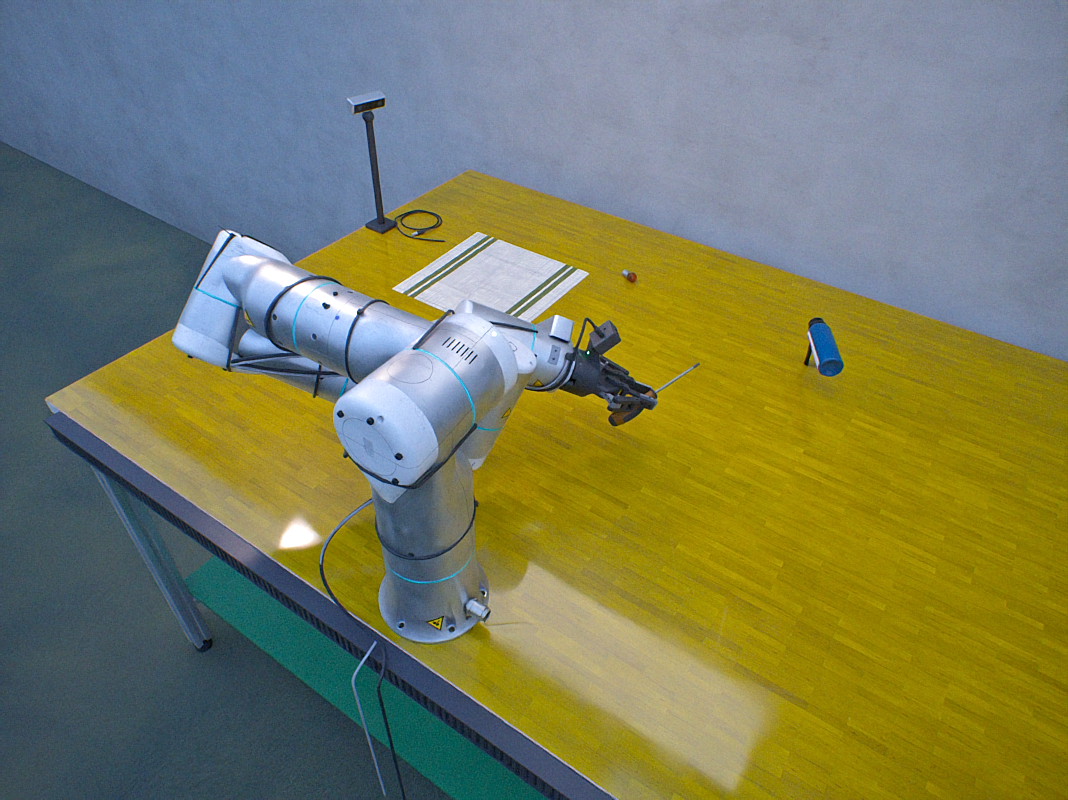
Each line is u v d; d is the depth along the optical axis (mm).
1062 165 1359
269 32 2447
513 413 1321
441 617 951
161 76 2973
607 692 922
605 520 1137
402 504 798
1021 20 1281
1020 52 1306
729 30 1577
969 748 883
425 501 793
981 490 1212
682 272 1722
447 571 896
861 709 916
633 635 985
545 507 1153
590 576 1056
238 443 1240
